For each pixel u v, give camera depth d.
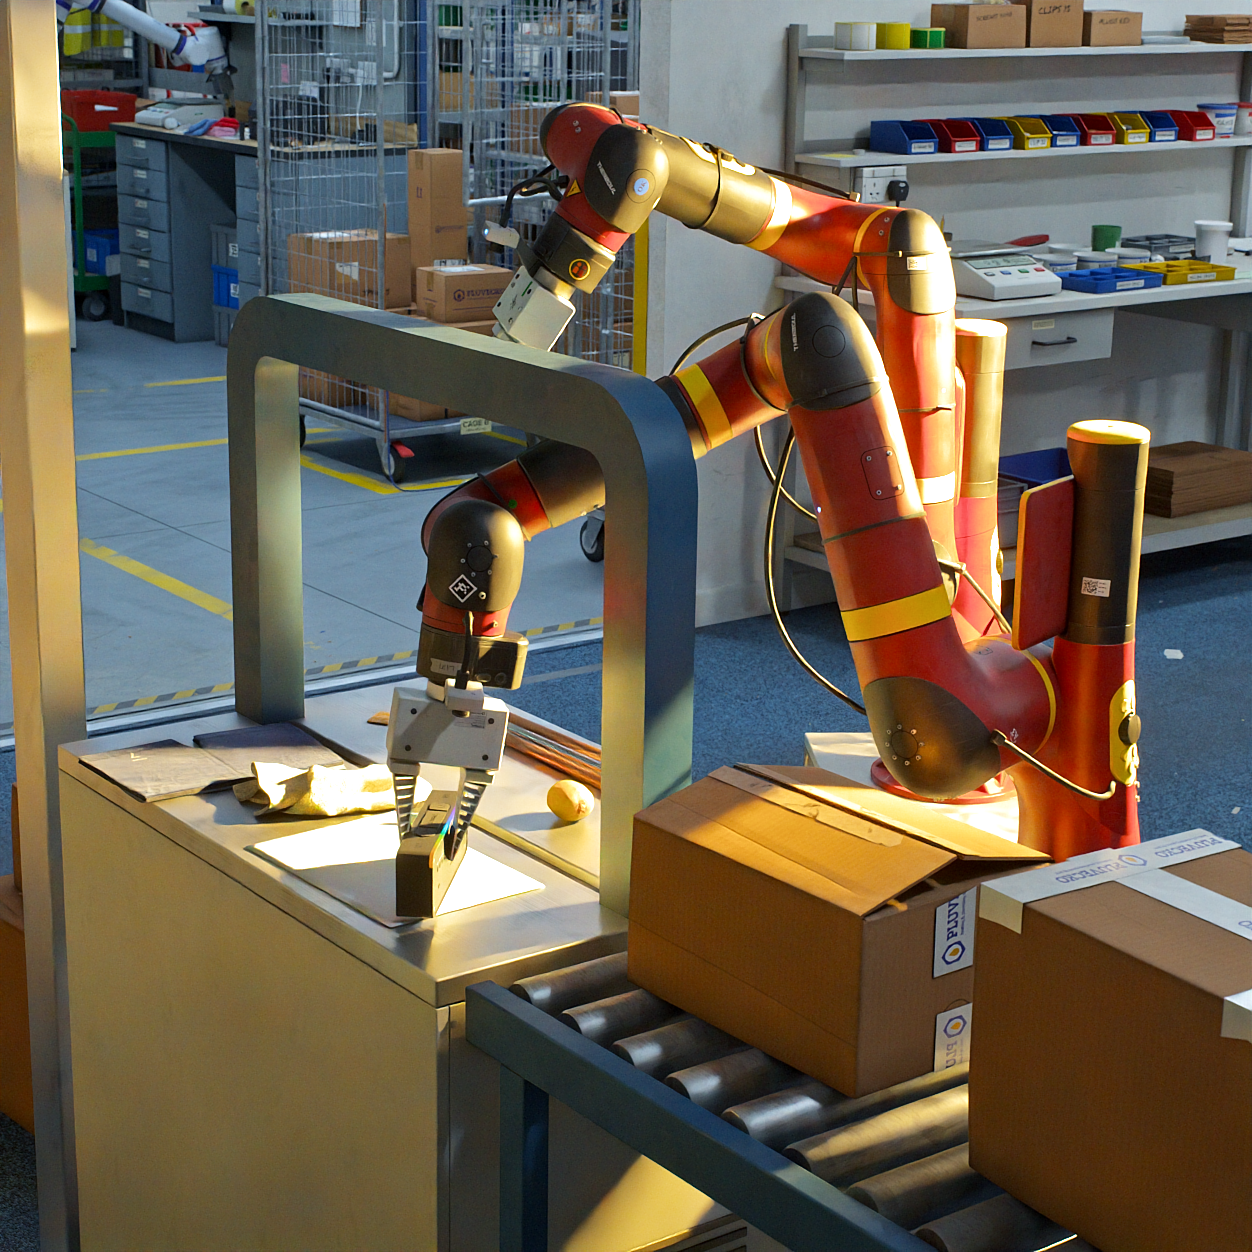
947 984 2.182
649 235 6.304
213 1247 2.874
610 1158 2.557
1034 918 1.914
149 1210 3.009
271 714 3.117
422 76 9.987
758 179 3.002
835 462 2.456
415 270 8.767
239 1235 2.812
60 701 3.091
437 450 8.731
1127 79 7.090
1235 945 1.849
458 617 2.472
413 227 8.736
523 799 2.865
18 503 3.041
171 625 6.512
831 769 3.386
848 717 5.845
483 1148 2.453
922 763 2.473
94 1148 3.121
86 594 6.797
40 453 3.001
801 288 6.401
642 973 2.352
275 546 3.066
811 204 3.050
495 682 2.503
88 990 3.062
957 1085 2.244
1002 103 6.825
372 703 3.208
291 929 2.598
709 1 6.167
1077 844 2.599
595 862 2.676
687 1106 2.143
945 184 6.769
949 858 2.156
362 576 7.032
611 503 2.442
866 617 2.464
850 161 6.263
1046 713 2.567
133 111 11.305
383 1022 2.467
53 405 2.997
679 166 2.934
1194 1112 1.797
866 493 2.451
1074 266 6.521
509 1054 2.331
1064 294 6.229
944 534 3.039
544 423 2.515
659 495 2.400
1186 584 7.096
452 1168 2.435
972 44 6.449
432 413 8.276
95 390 9.731
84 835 3.001
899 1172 2.019
